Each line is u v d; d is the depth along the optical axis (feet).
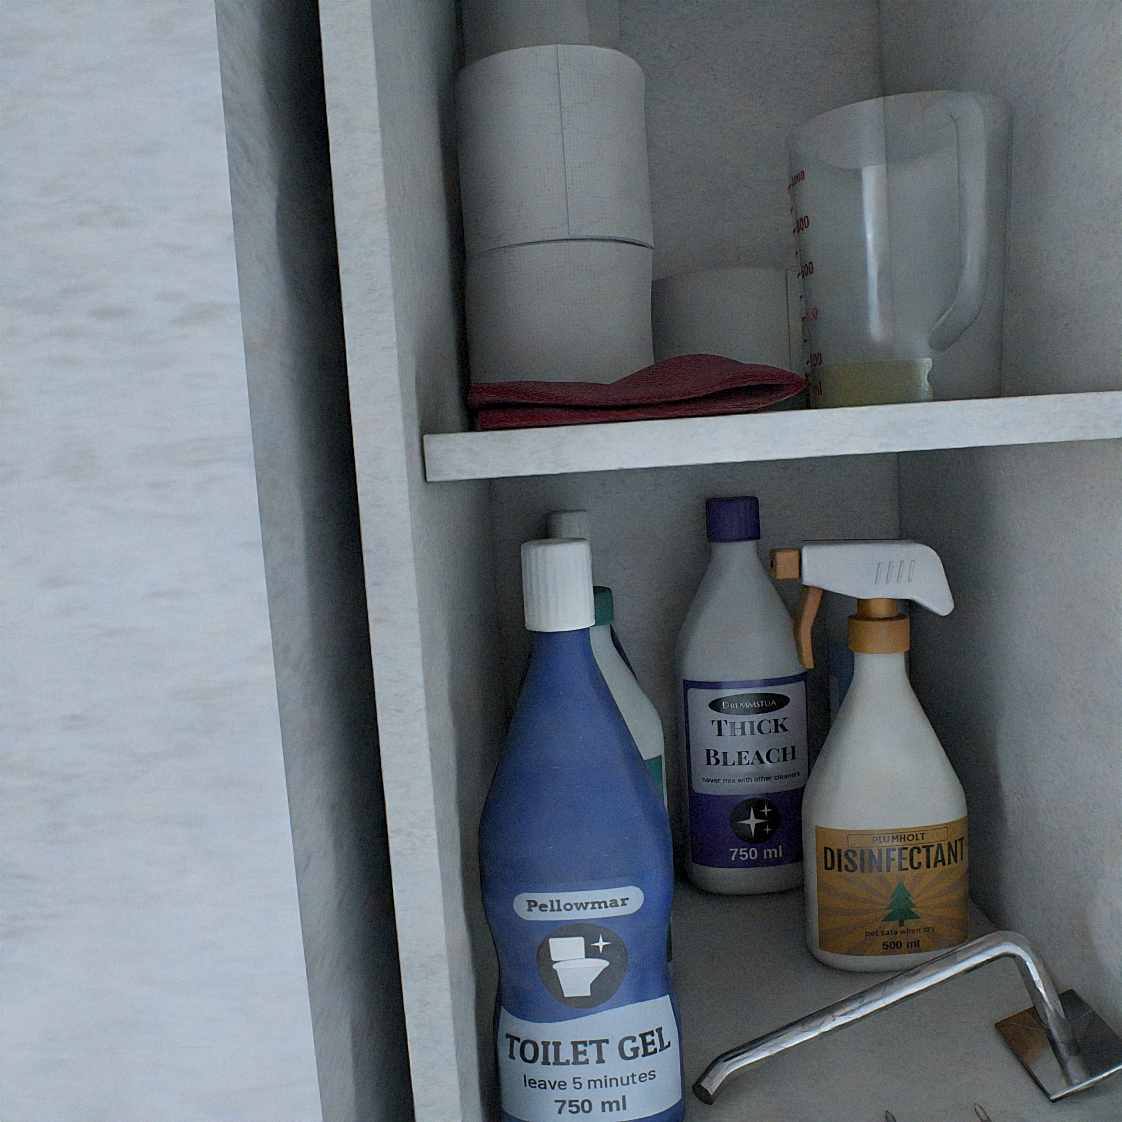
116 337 0.967
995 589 1.866
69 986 1.039
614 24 2.036
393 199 1.133
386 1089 1.385
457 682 1.461
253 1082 1.050
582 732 1.333
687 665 2.130
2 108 0.944
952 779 1.790
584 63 1.614
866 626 1.769
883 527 2.387
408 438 1.135
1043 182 1.574
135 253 0.959
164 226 0.956
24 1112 1.055
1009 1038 1.549
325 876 1.143
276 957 1.035
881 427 1.224
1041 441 1.227
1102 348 1.440
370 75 1.066
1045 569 1.663
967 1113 1.404
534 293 1.650
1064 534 1.591
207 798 1.017
